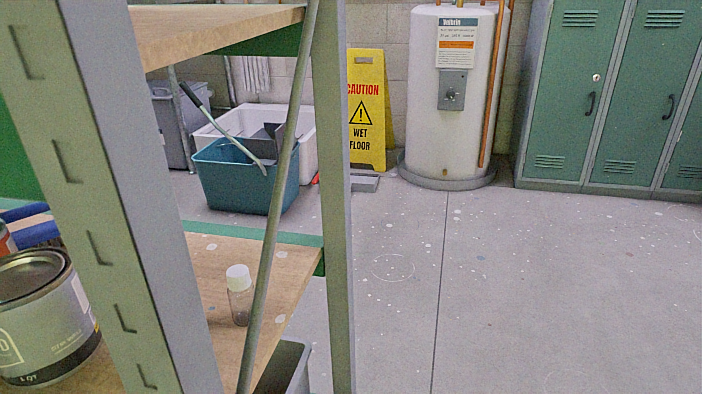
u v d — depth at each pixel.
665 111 1.787
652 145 1.860
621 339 1.251
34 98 0.188
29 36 0.176
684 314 1.335
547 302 1.394
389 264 1.588
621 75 1.762
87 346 0.517
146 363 0.265
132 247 0.219
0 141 0.209
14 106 0.193
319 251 0.718
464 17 1.755
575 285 1.465
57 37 0.171
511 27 2.174
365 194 2.083
